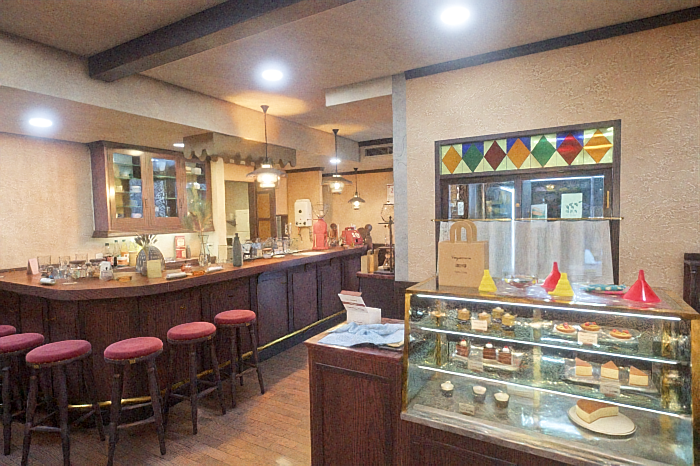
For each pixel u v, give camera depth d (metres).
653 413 1.665
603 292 1.570
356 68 3.031
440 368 1.748
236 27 2.056
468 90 2.904
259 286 3.951
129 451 2.516
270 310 4.097
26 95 2.529
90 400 2.588
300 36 2.468
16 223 3.645
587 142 2.599
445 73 2.982
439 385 1.966
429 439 1.658
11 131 3.540
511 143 2.833
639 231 2.440
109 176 4.093
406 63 2.953
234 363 3.062
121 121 3.247
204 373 3.208
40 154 3.803
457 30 2.436
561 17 2.306
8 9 2.097
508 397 1.723
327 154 5.375
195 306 3.286
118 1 2.034
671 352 2.389
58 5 2.064
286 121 4.607
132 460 2.423
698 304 2.295
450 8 2.171
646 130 2.395
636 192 2.437
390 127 4.467
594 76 2.511
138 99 3.050
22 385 2.815
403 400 1.719
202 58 2.780
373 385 1.783
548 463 1.434
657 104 2.362
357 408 1.833
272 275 4.130
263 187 4.026
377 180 7.226
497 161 2.887
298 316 4.515
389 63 2.945
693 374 1.250
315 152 5.126
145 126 3.440
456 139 2.969
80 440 2.657
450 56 2.840
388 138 5.867
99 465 2.383
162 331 3.025
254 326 3.888
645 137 2.399
